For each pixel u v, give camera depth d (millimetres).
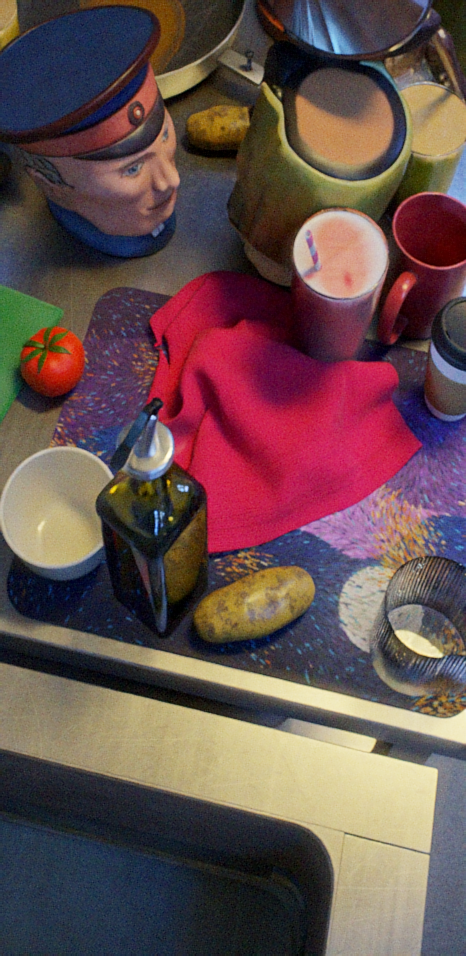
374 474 856
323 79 806
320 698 768
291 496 821
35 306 921
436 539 833
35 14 1105
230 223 907
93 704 758
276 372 863
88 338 910
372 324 936
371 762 747
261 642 784
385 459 863
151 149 869
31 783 818
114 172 863
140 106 849
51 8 1111
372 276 773
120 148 851
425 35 780
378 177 787
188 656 778
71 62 865
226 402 839
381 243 786
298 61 807
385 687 772
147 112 859
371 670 778
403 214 893
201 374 846
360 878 709
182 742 748
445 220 908
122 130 845
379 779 742
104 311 925
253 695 769
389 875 711
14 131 822
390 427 877
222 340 868
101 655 776
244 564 814
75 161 857
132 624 786
